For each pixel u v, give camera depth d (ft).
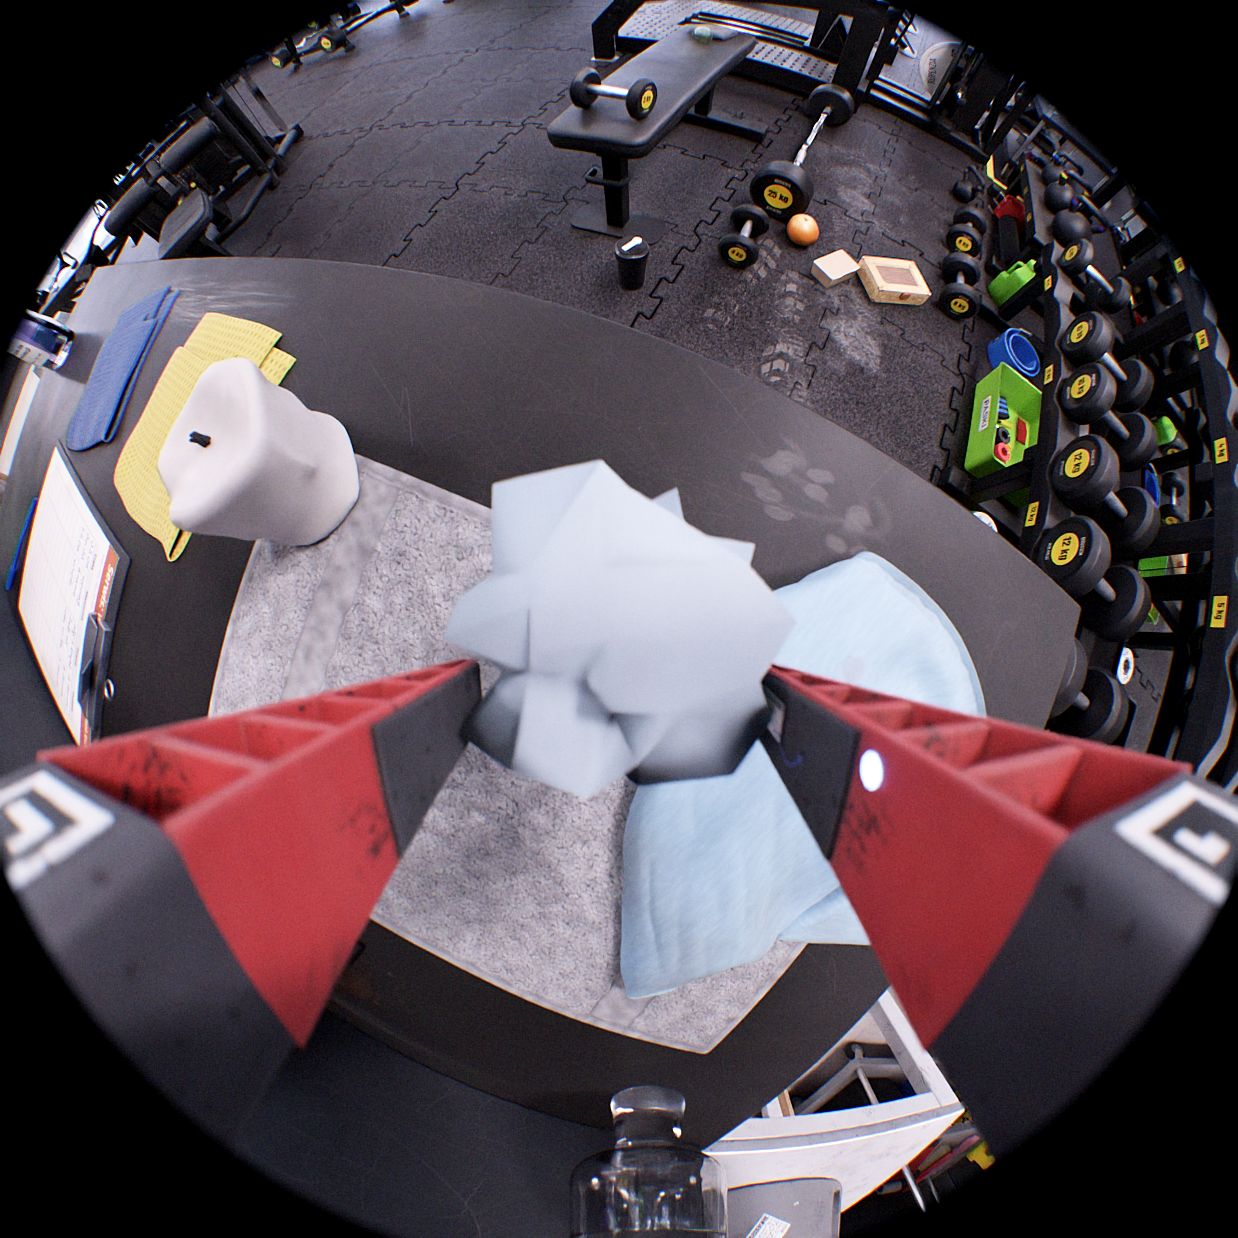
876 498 0.592
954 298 3.203
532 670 0.275
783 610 0.240
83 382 0.681
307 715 0.189
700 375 0.602
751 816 0.477
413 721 0.209
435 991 0.617
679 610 0.226
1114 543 1.881
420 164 3.749
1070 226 2.091
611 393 0.607
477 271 3.693
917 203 3.492
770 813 0.478
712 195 3.601
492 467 0.613
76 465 0.673
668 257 3.619
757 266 3.584
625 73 2.180
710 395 0.602
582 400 0.609
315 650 0.610
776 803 0.476
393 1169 0.327
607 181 2.822
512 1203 0.341
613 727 0.266
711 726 0.259
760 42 3.074
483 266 3.691
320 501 0.553
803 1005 0.591
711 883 0.480
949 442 3.508
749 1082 0.593
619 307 3.635
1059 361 2.065
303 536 0.575
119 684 0.653
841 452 0.594
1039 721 0.576
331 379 0.626
